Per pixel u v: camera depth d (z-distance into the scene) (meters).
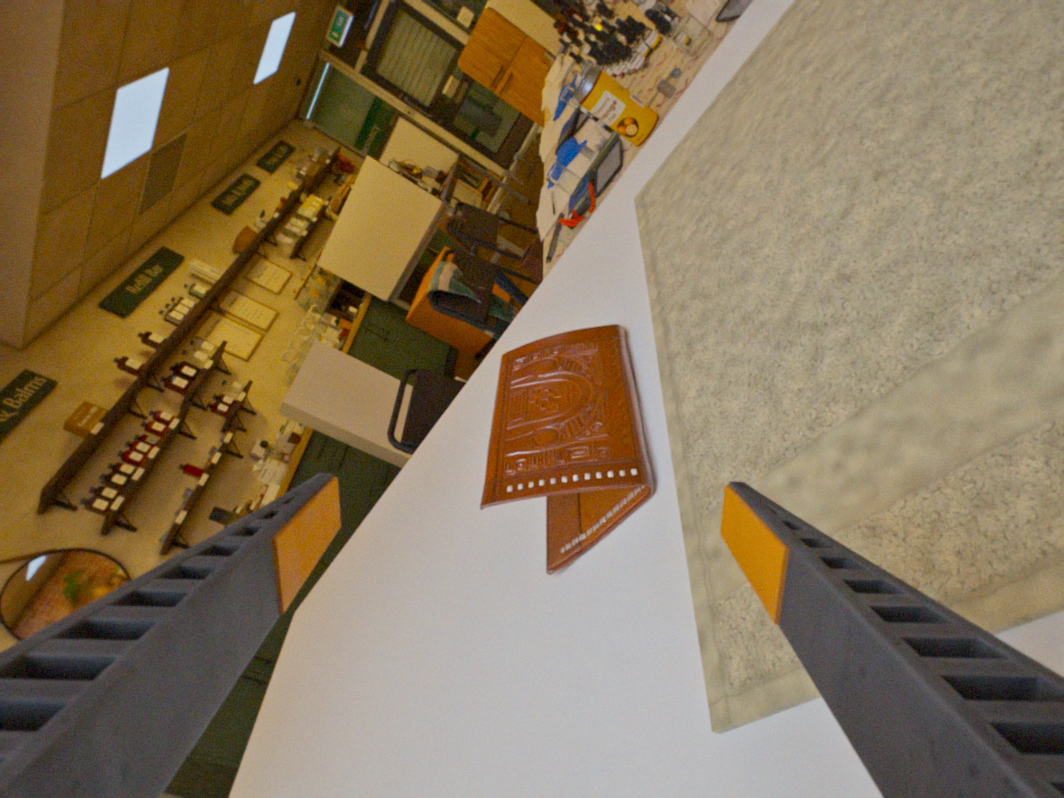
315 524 0.137
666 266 0.420
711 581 0.251
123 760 0.074
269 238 5.658
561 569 0.370
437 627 0.502
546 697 0.324
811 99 0.352
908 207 0.248
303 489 0.140
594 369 0.395
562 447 0.345
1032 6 0.239
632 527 0.325
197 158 4.914
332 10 6.748
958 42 0.266
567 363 0.408
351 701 0.615
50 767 0.063
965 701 0.072
